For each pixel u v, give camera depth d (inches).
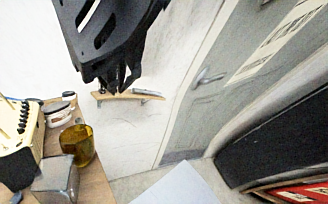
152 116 31.88
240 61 26.02
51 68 15.38
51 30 14.14
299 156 40.66
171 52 18.91
